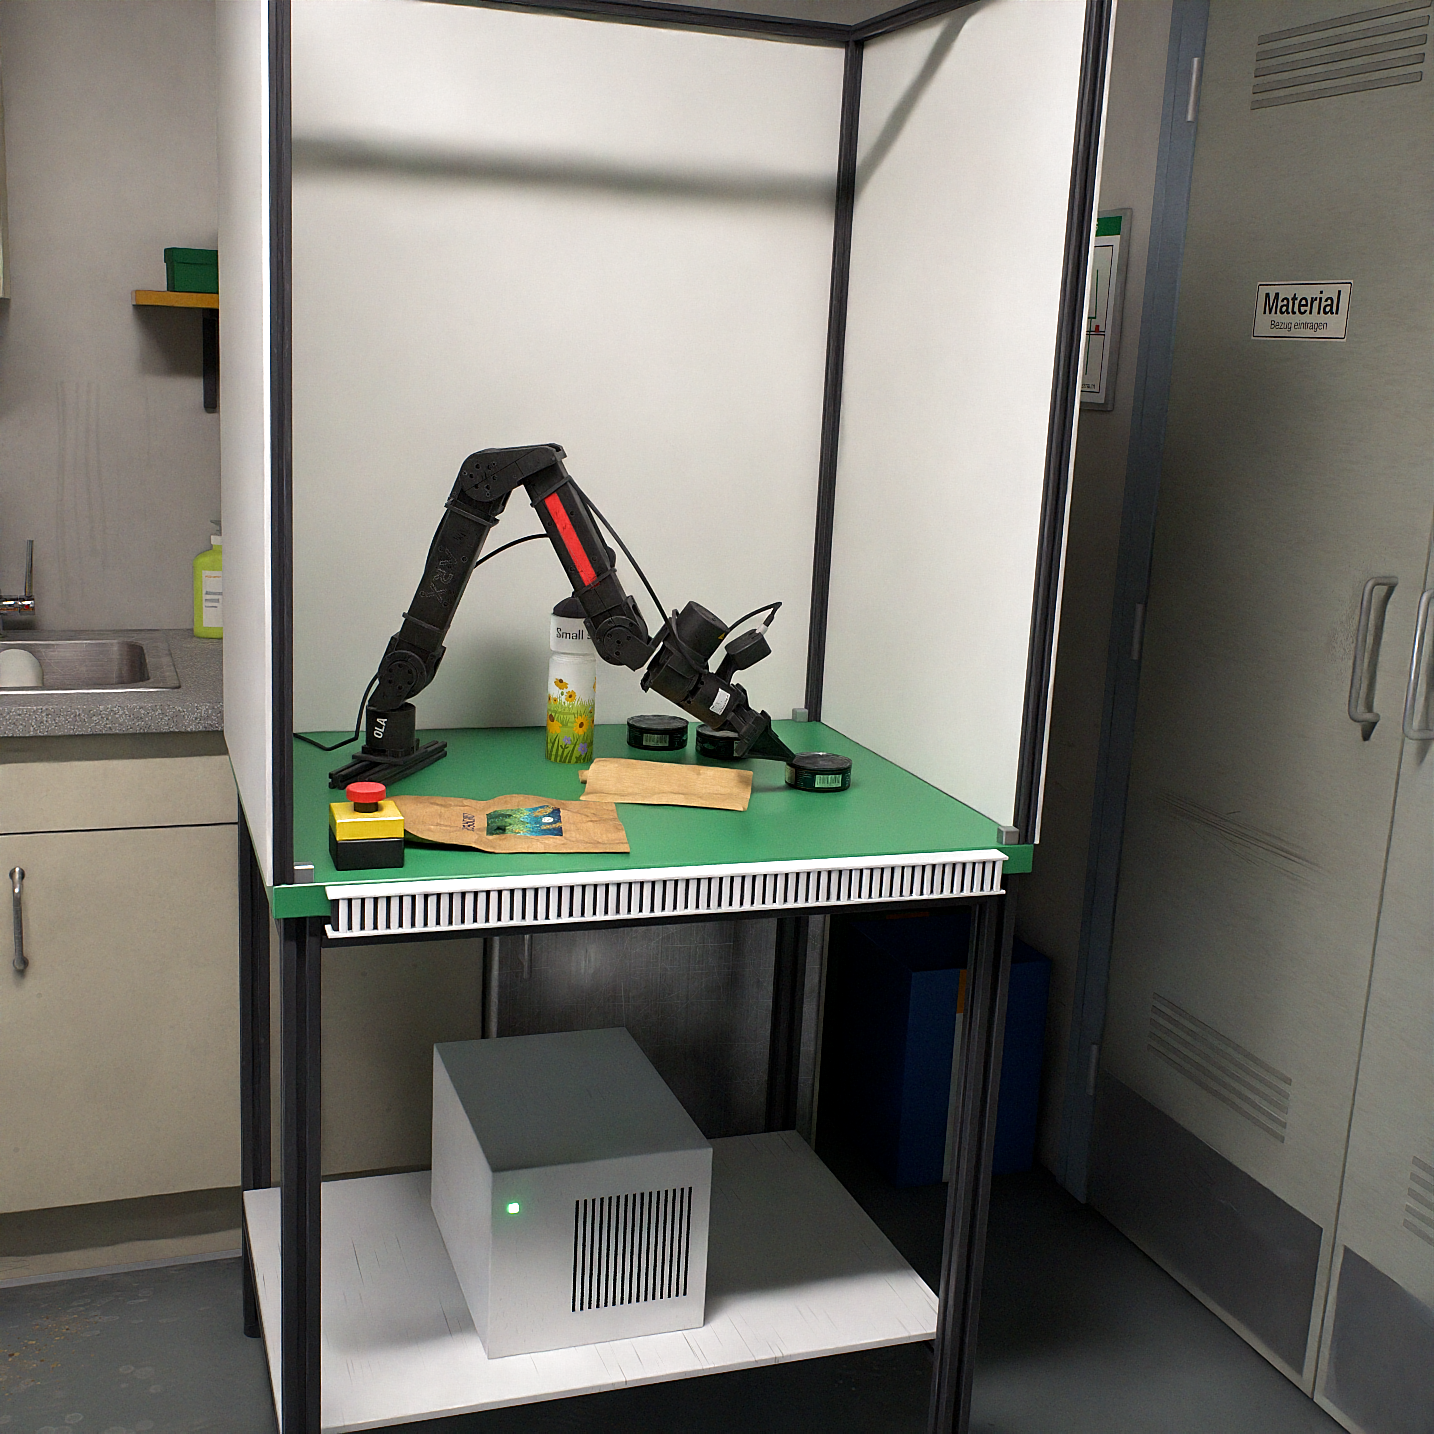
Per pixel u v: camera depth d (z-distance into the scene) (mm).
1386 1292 2263
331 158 2181
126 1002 2446
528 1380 1990
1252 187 2459
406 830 1820
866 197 2361
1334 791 2332
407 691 2081
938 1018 2922
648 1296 2079
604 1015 2666
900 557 2286
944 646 2171
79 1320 2465
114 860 2397
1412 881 2199
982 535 2070
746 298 2400
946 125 2132
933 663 2202
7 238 2649
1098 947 2881
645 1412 2318
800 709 2550
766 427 2451
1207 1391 2432
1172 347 2648
